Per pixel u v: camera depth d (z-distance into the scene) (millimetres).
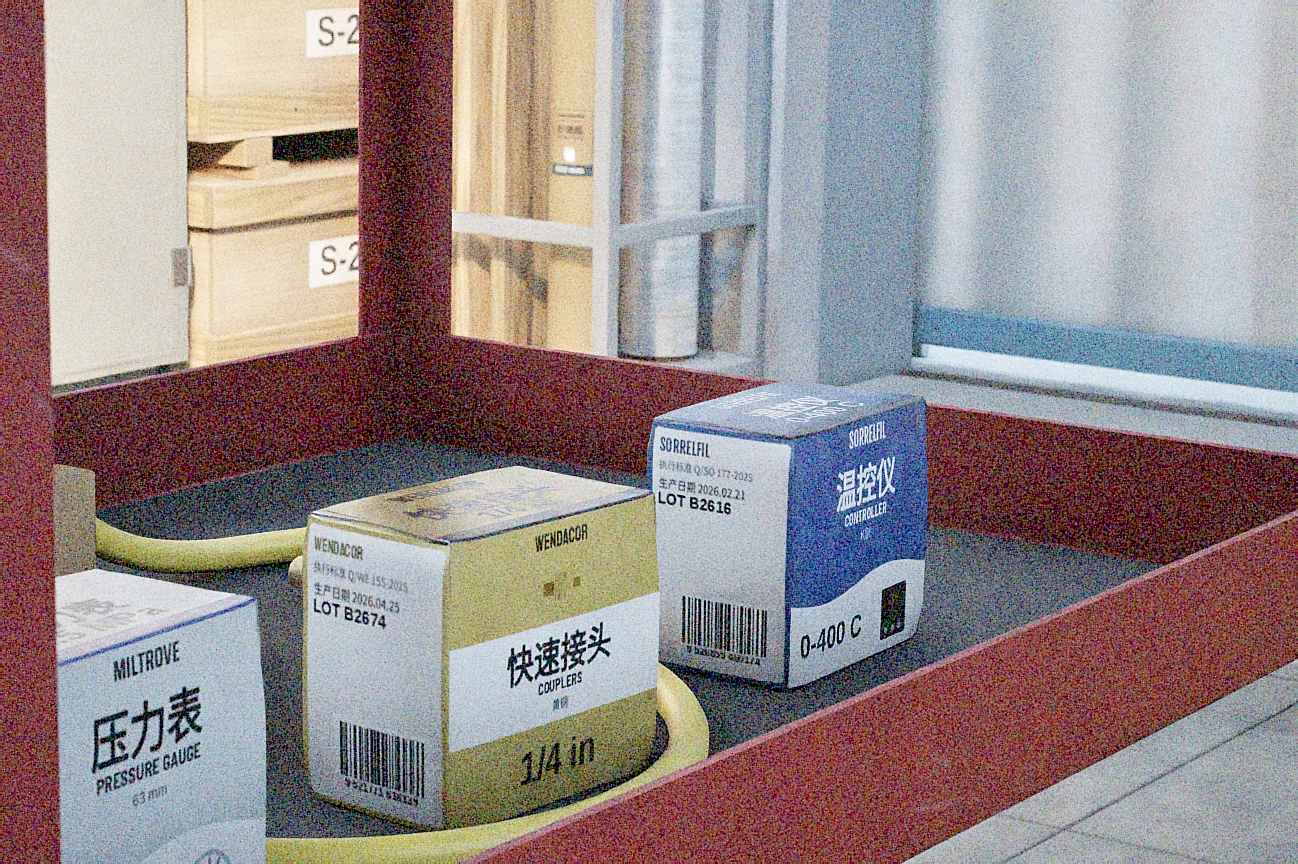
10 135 552
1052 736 931
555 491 911
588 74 3872
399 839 825
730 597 1016
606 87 3779
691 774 769
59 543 985
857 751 835
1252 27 4015
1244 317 4083
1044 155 4204
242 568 1159
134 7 3734
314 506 1265
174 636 754
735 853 791
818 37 4017
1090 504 1213
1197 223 4089
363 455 1366
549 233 3865
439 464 1350
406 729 864
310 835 864
